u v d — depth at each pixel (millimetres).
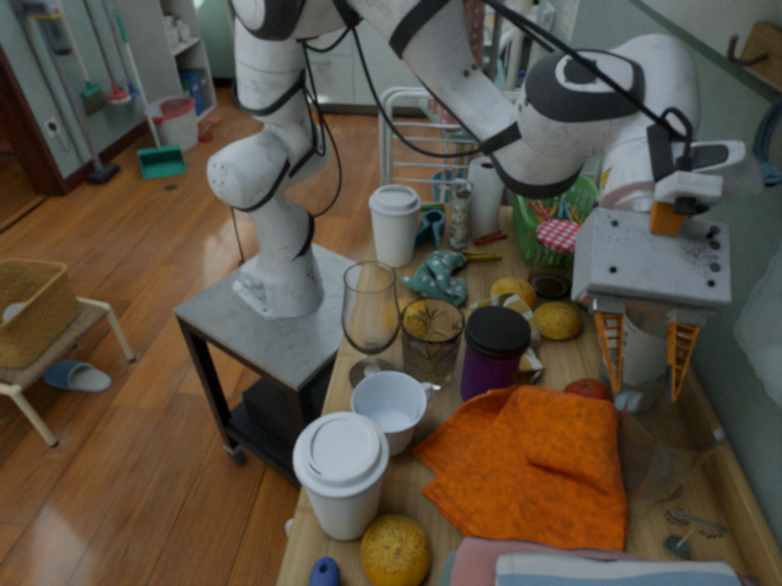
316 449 473
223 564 1280
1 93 2419
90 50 2899
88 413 1643
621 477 538
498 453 587
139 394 1705
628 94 390
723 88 653
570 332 754
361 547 510
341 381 701
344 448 472
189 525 1358
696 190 380
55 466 1493
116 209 2672
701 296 413
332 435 482
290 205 971
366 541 504
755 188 422
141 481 1457
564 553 429
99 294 2119
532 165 532
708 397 632
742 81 612
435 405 670
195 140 3310
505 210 1072
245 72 749
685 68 467
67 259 2315
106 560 1287
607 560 417
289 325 1059
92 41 2909
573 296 469
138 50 3225
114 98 2975
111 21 2922
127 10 3075
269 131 887
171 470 1485
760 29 565
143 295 2115
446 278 802
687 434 636
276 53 722
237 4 601
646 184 440
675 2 815
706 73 699
